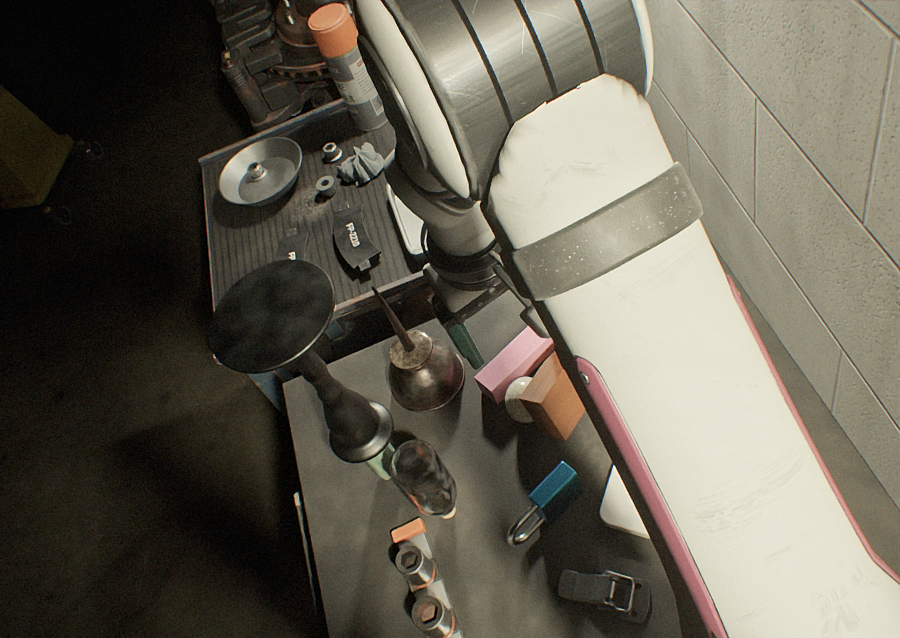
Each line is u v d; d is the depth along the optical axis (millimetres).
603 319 215
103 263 2682
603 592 637
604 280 212
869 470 643
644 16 208
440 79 199
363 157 1285
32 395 2424
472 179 222
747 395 218
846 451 657
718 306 217
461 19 198
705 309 215
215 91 3073
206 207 1384
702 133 1093
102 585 1977
